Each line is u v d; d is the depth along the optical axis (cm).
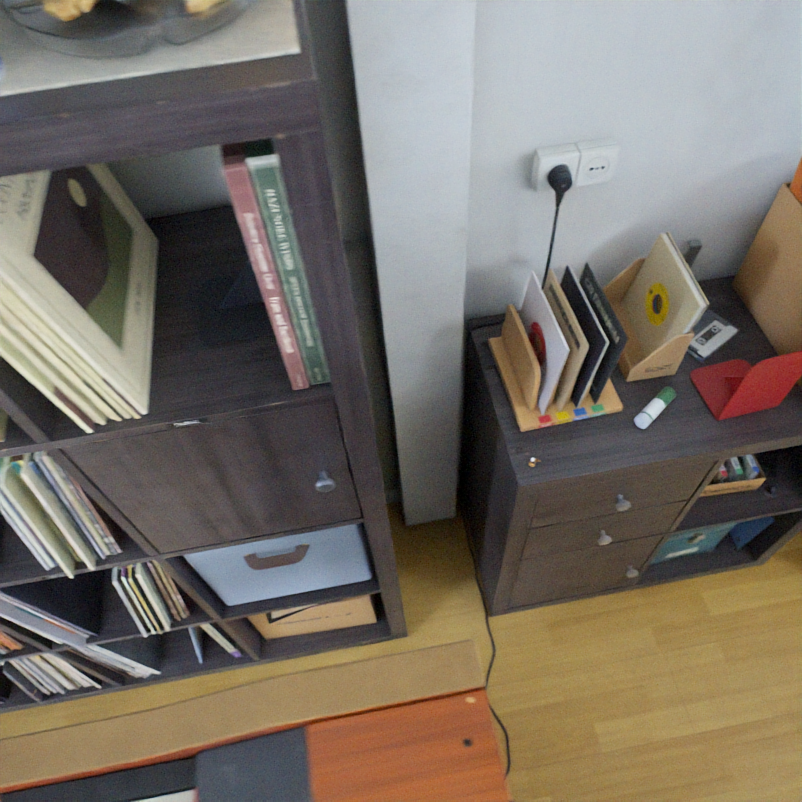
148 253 91.7
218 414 78.8
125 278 82.5
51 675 155.6
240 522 103.2
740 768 152.1
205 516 99.6
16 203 63.4
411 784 45.7
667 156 111.0
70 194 74.3
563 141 105.1
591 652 168.4
